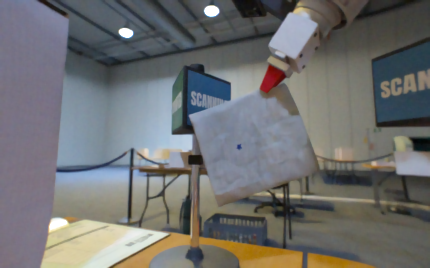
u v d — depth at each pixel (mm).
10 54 308
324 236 2600
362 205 4185
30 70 323
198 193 417
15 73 309
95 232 568
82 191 5704
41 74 334
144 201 4529
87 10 13160
